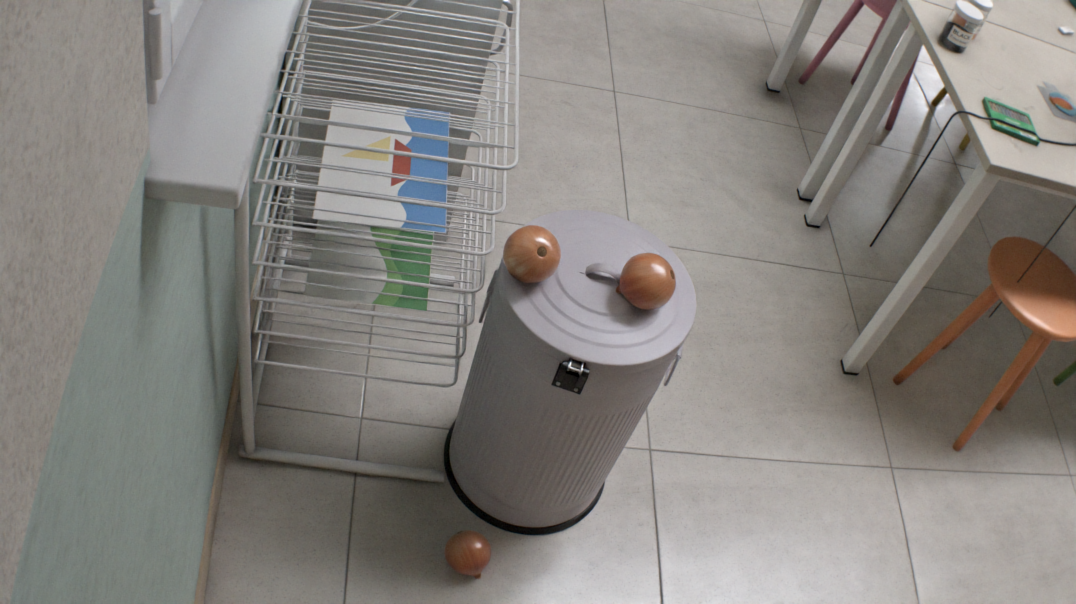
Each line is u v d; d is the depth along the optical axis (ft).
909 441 7.166
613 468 6.455
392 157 5.255
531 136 8.467
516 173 8.114
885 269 8.416
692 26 10.307
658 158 8.660
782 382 7.274
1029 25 7.249
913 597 6.236
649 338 4.772
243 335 4.893
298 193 6.974
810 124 9.609
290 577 5.433
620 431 5.266
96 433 2.691
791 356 7.469
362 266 5.441
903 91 9.534
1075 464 7.400
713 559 6.148
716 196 8.504
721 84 9.684
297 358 6.454
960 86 6.134
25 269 1.924
